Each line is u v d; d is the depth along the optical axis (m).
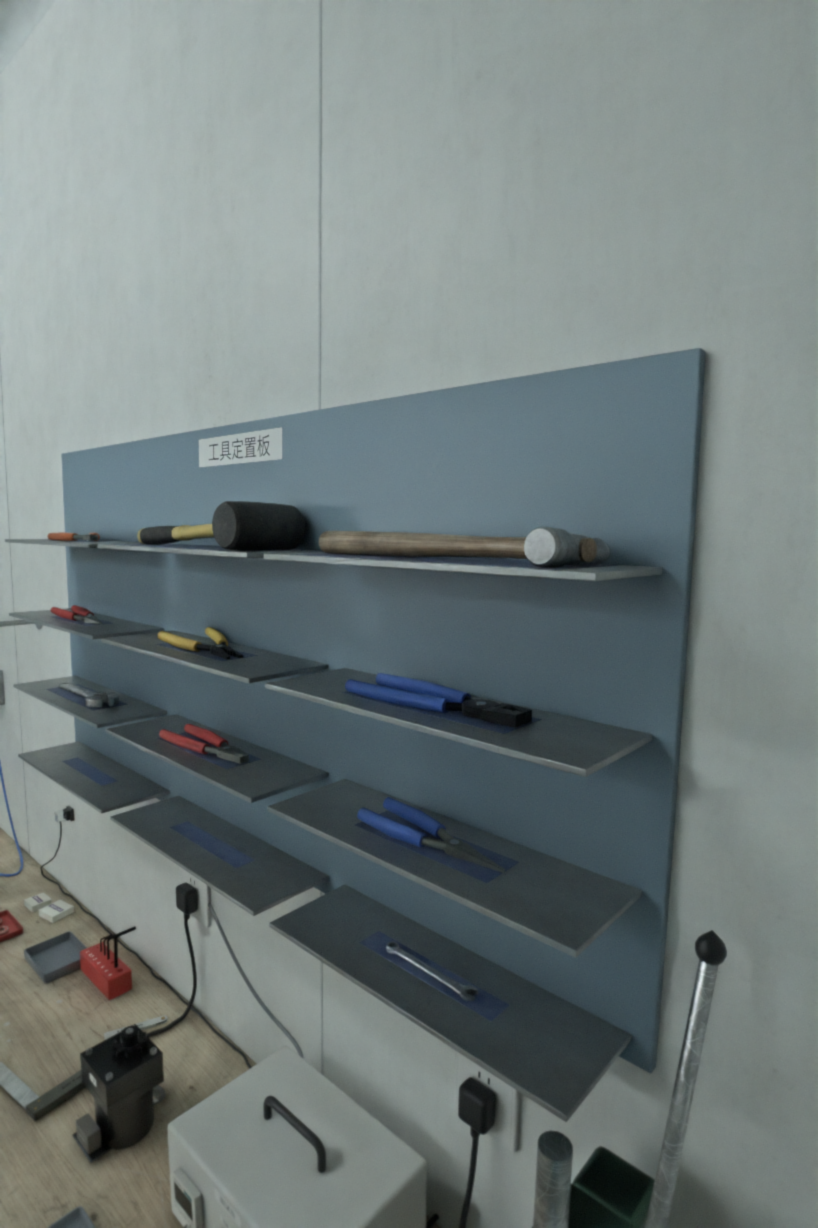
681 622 0.540
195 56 0.943
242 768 0.863
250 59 0.862
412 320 0.716
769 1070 0.532
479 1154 0.752
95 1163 0.872
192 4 0.938
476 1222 0.764
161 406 1.081
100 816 1.385
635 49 0.535
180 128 0.982
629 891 0.578
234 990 1.082
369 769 0.803
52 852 1.599
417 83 0.685
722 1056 0.557
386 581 0.758
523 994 0.650
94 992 1.202
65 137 1.243
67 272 1.280
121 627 1.111
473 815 0.701
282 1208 0.692
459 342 0.678
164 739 0.974
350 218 0.765
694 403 0.519
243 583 0.946
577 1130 0.660
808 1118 0.515
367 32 0.724
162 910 1.231
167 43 0.988
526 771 0.652
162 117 1.013
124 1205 0.817
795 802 0.505
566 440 0.594
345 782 0.820
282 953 0.981
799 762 0.501
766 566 0.505
